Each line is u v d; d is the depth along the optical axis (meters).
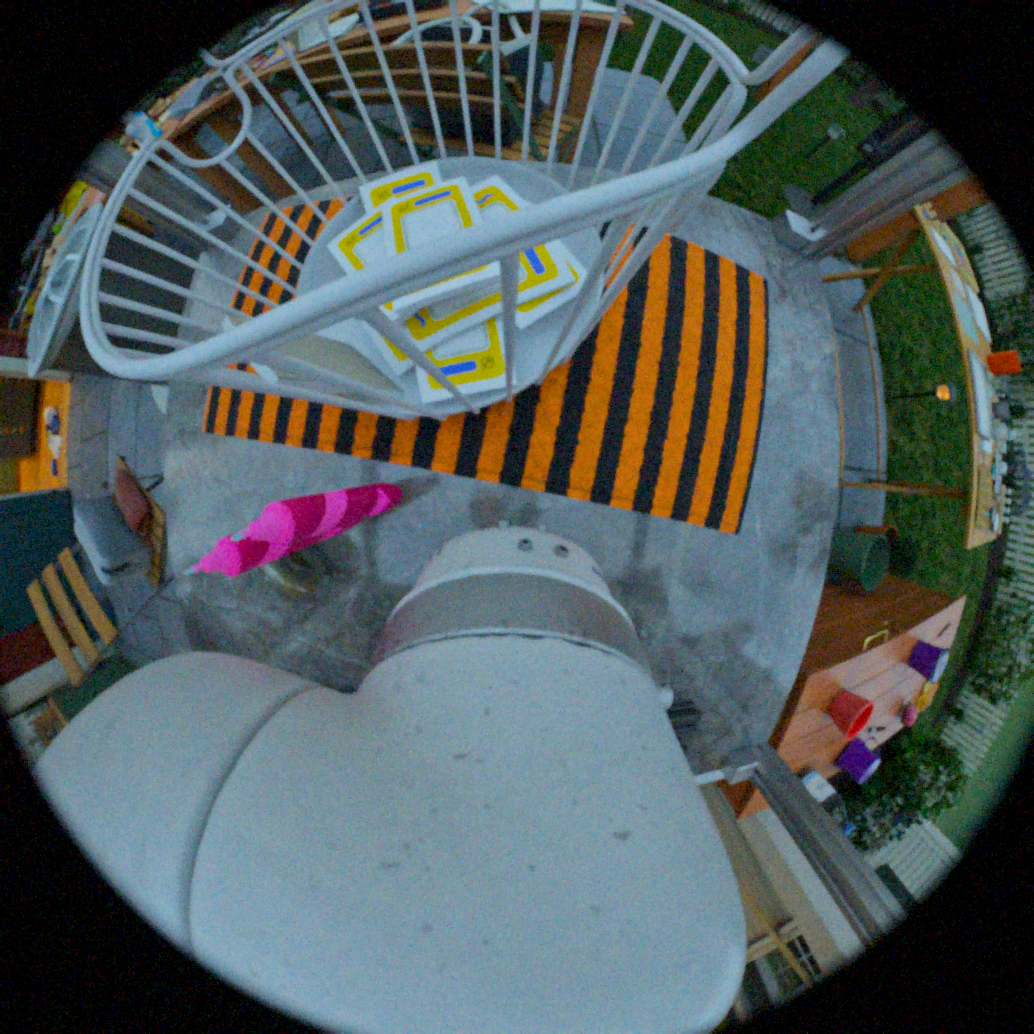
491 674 0.050
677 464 0.296
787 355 0.288
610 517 0.305
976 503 0.347
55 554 0.762
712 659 0.328
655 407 0.290
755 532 0.311
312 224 0.254
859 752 0.495
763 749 0.341
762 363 0.285
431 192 0.201
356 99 0.108
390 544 0.305
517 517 0.304
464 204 0.198
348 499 0.193
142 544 0.531
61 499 0.853
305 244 0.258
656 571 0.313
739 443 0.295
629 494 0.299
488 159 0.210
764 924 0.294
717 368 0.286
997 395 0.297
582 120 0.554
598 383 0.287
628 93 0.092
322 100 0.233
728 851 0.708
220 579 0.307
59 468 0.921
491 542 0.117
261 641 0.317
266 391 0.090
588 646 0.062
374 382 0.233
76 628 0.311
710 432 0.293
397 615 0.077
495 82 0.117
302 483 0.296
